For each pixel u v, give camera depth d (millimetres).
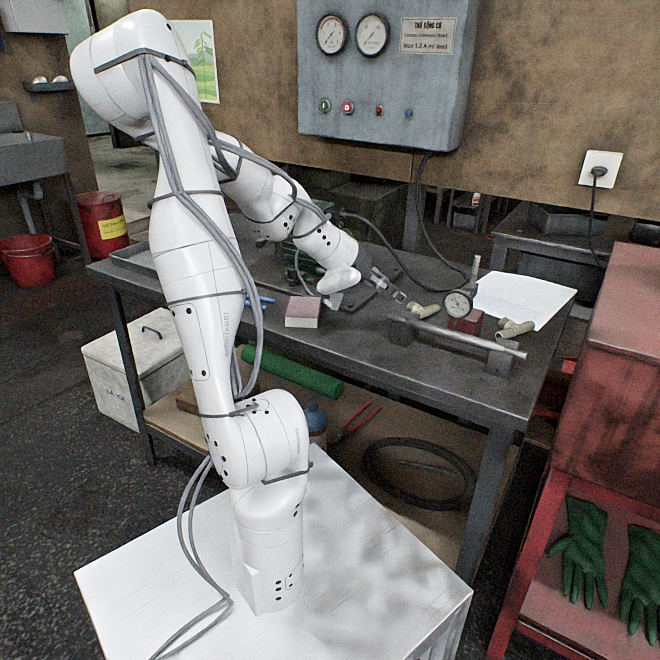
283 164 4713
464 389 873
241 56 1469
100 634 644
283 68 1415
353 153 1415
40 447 1756
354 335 1027
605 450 778
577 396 764
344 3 1149
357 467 1416
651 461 747
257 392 1691
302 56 1259
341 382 1669
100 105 502
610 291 858
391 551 759
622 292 855
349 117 1263
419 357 959
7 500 1553
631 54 1000
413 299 1179
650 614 1045
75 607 1266
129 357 1454
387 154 1362
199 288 498
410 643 643
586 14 1010
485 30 1114
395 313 1115
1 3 2592
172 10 1526
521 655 1189
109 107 503
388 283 912
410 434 1541
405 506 1299
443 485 1365
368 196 1600
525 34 1079
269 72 1443
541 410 1610
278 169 624
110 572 719
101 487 1606
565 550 1184
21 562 1371
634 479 774
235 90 1531
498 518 1534
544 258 1415
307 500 840
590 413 765
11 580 1325
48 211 3157
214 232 495
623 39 996
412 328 984
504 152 1204
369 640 645
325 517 811
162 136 483
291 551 628
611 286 876
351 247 876
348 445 1493
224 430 509
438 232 3888
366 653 631
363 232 1656
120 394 1769
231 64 1499
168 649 630
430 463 1436
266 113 1509
